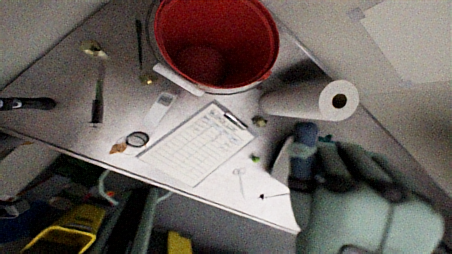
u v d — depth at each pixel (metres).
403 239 0.069
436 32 0.212
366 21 0.243
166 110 0.403
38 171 0.975
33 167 0.858
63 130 0.377
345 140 0.676
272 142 0.564
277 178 0.528
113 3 0.362
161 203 1.408
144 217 0.805
